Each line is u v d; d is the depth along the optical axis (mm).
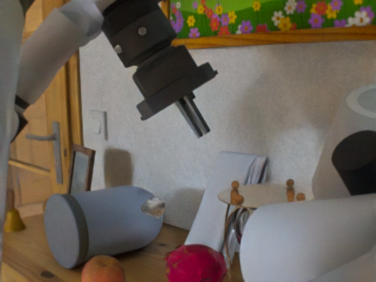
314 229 277
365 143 306
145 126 1365
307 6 937
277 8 989
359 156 301
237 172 1075
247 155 1082
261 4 1017
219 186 1095
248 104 1091
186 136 1248
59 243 1035
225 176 1097
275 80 1031
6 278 1087
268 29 1011
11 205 1284
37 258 1084
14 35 149
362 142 309
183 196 1279
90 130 1552
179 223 1302
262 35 1012
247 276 301
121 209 1055
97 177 1574
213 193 1095
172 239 1205
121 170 1471
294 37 956
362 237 255
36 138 1651
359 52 884
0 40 138
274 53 1026
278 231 293
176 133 1274
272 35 994
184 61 720
